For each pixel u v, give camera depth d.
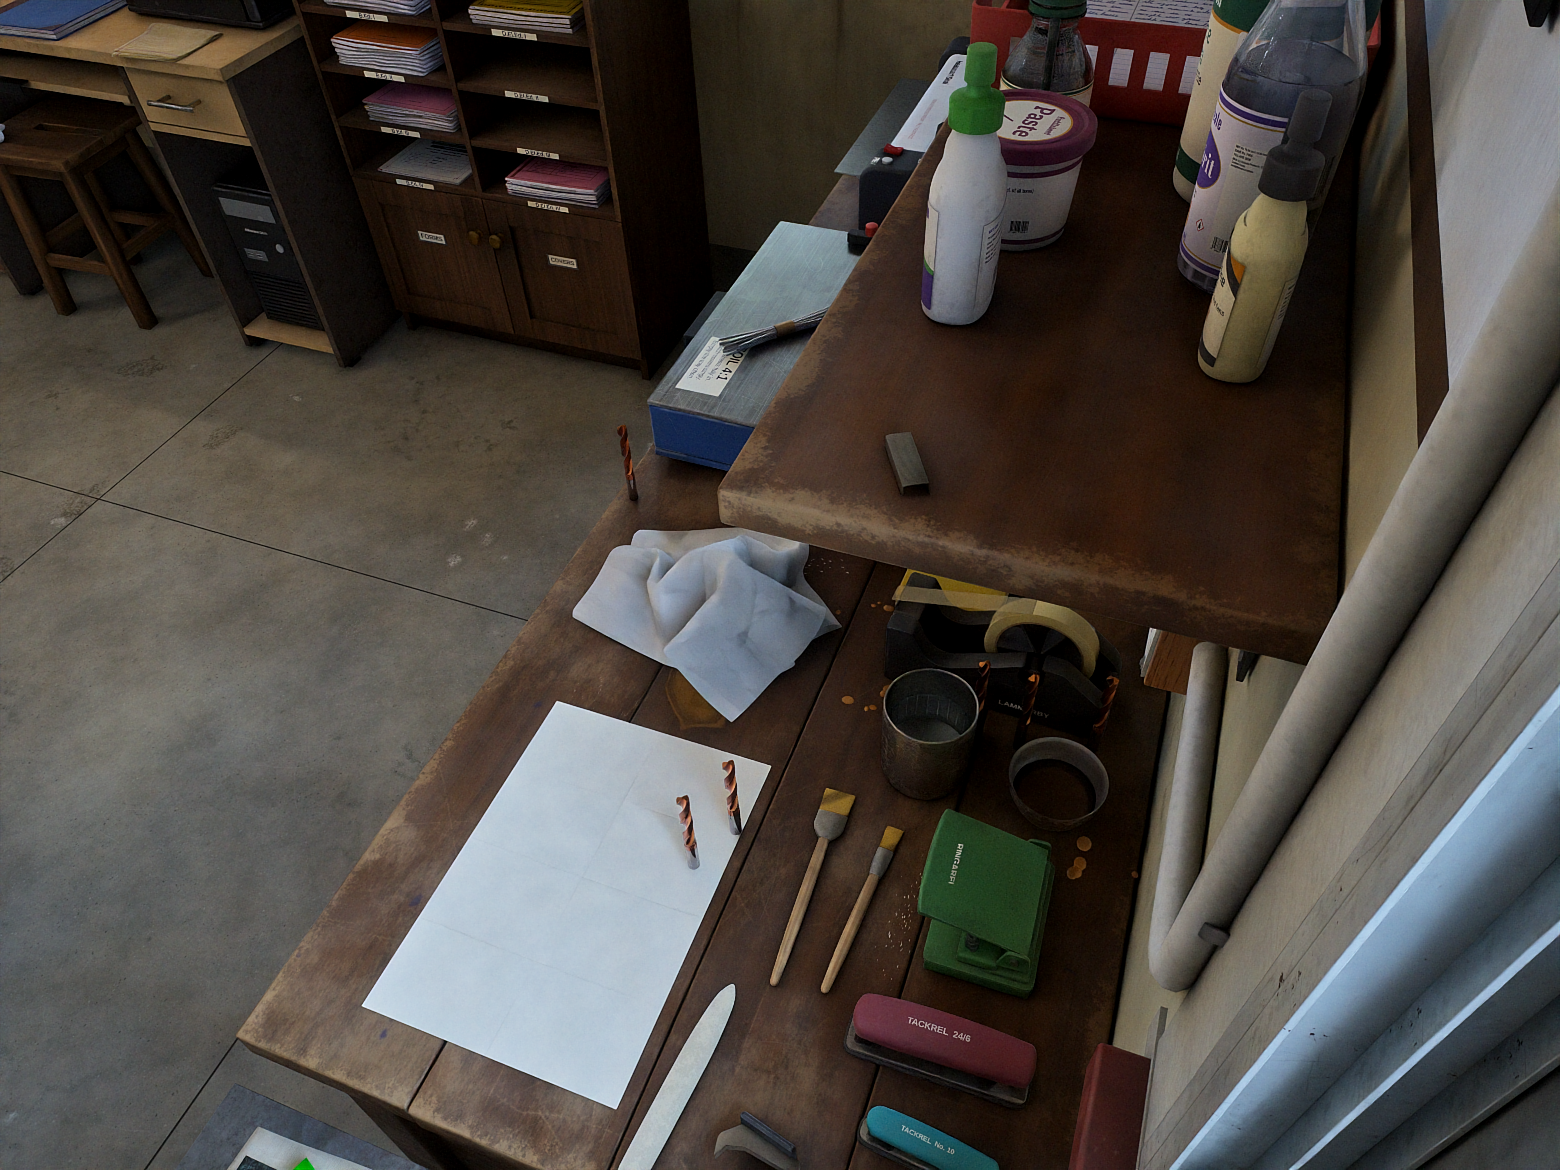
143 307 2.836
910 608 0.954
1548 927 0.269
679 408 1.138
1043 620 0.900
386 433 2.540
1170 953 0.502
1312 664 0.354
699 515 1.151
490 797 0.919
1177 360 0.531
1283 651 0.424
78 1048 1.578
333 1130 0.778
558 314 2.593
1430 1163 0.378
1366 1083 0.362
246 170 2.534
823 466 0.484
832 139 2.486
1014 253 0.603
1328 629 0.343
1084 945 0.816
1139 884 0.852
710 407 1.135
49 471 2.477
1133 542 0.446
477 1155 0.970
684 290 2.721
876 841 0.881
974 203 0.505
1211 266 0.555
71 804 1.864
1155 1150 0.500
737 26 2.381
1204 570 0.434
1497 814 0.271
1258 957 0.405
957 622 0.985
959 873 0.790
